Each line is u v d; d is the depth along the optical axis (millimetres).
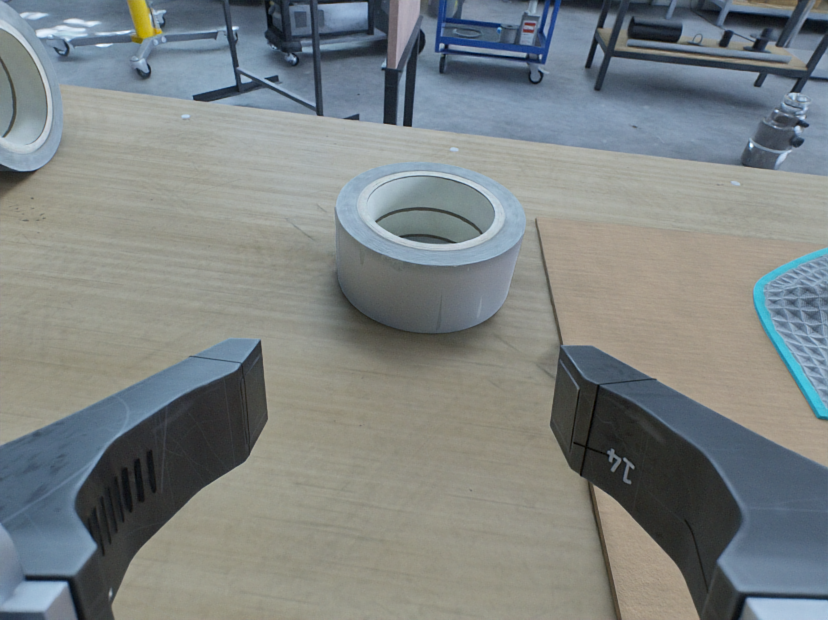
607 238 363
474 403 252
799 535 68
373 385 256
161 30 3524
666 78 3549
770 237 387
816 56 2985
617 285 324
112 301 286
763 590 60
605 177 441
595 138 2709
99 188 371
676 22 3184
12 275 296
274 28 3222
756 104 3280
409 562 194
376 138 466
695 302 317
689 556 90
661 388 109
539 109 2957
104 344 263
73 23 3490
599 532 208
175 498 105
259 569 189
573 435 121
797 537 68
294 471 219
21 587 59
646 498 102
